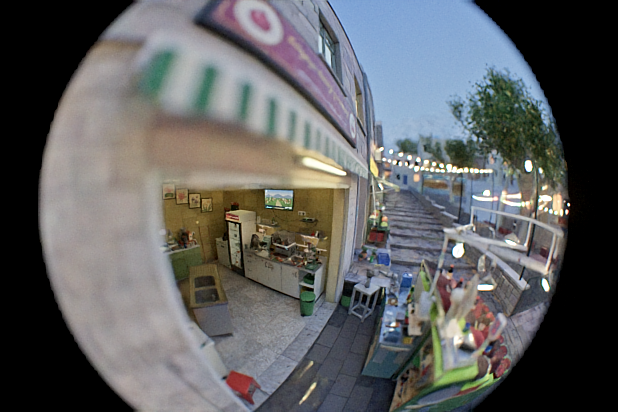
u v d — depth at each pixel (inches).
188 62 10.32
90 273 6.31
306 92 43.75
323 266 134.92
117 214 11.70
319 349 78.61
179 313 19.14
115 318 7.93
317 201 140.14
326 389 47.61
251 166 33.14
